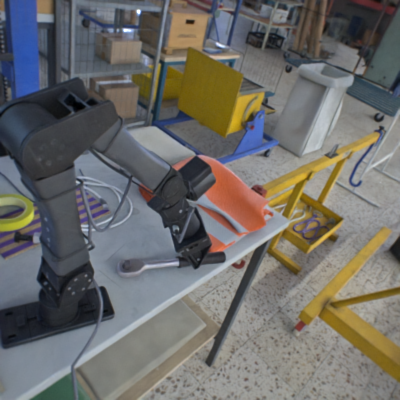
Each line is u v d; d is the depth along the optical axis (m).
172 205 0.662
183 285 0.788
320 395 1.545
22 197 0.852
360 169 3.526
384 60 6.341
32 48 1.276
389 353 1.540
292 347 1.706
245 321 1.761
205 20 2.914
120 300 0.719
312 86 3.150
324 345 1.758
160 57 2.777
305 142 3.313
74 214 0.499
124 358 1.241
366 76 6.615
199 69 2.649
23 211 0.846
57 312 0.606
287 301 1.929
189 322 1.417
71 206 0.486
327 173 3.283
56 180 0.444
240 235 0.946
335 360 1.704
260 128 2.864
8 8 1.162
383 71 6.403
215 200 1.030
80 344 0.629
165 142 1.236
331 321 1.668
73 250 0.539
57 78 2.190
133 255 0.823
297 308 1.907
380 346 1.559
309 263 2.221
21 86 1.322
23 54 1.265
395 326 1.969
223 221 0.984
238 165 3.007
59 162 0.425
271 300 1.909
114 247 0.829
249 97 2.608
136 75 3.127
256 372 1.561
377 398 1.598
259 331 1.734
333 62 7.561
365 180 3.354
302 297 1.979
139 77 3.108
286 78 5.621
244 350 1.633
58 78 2.194
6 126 0.403
